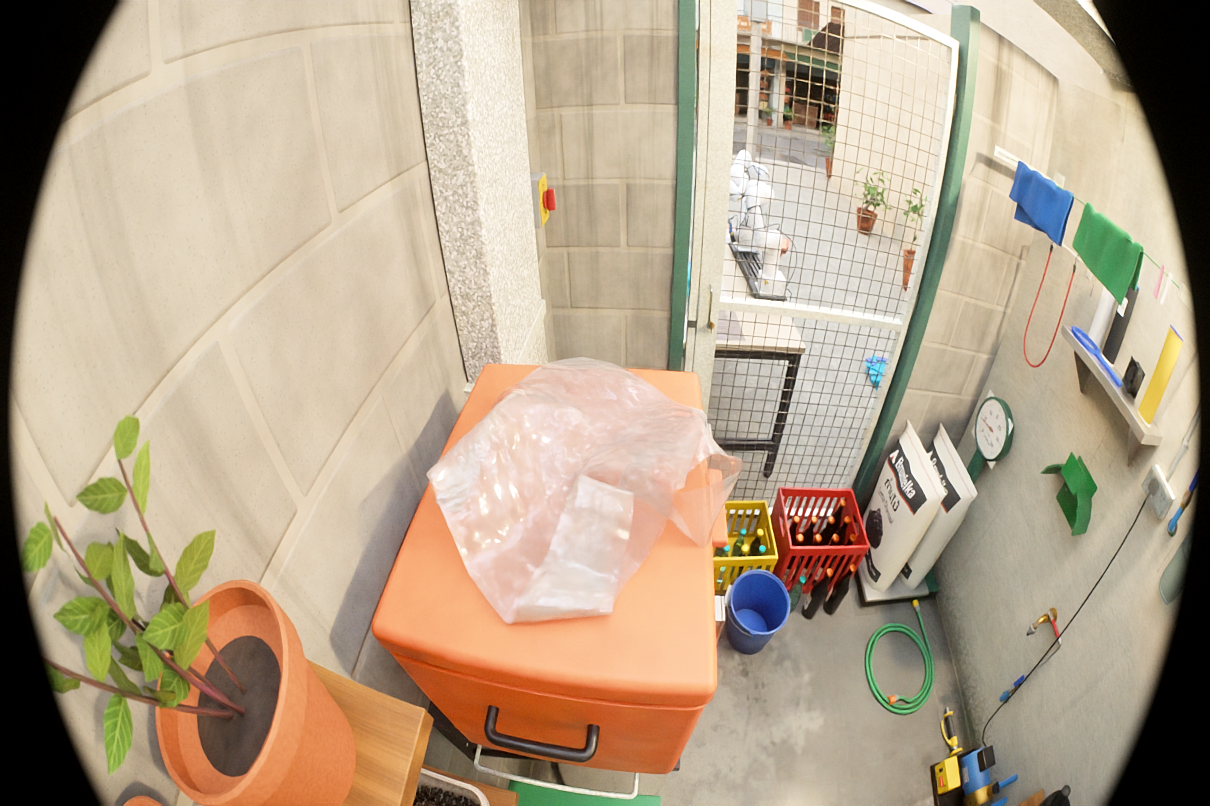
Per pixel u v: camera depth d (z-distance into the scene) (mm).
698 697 334
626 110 1105
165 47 122
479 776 854
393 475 571
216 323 253
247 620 224
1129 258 353
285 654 189
